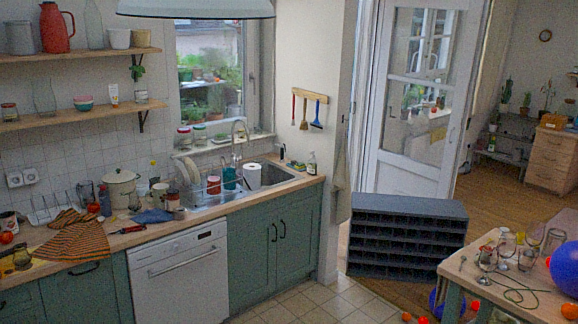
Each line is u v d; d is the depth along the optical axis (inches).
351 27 105.35
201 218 96.16
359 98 168.51
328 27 106.95
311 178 117.36
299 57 117.30
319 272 132.33
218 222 100.38
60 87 90.93
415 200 133.97
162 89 105.93
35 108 89.06
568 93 205.54
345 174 116.62
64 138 94.25
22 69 85.46
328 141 116.20
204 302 104.75
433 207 129.87
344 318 118.80
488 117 231.31
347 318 118.84
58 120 85.03
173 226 91.92
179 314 100.71
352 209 127.97
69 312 83.53
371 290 130.29
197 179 105.75
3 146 87.09
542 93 214.13
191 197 102.85
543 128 193.22
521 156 209.47
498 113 225.31
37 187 93.68
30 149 90.50
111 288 87.95
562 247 73.69
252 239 110.28
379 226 130.00
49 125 91.49
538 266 82.33
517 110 225.01
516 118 226.31
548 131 190.59
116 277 87.58
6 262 77.82
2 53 81.64
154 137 108.09
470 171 220.47
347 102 112.87
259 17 29.93
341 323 116.96
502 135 219.33
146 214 95.74
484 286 76.13
